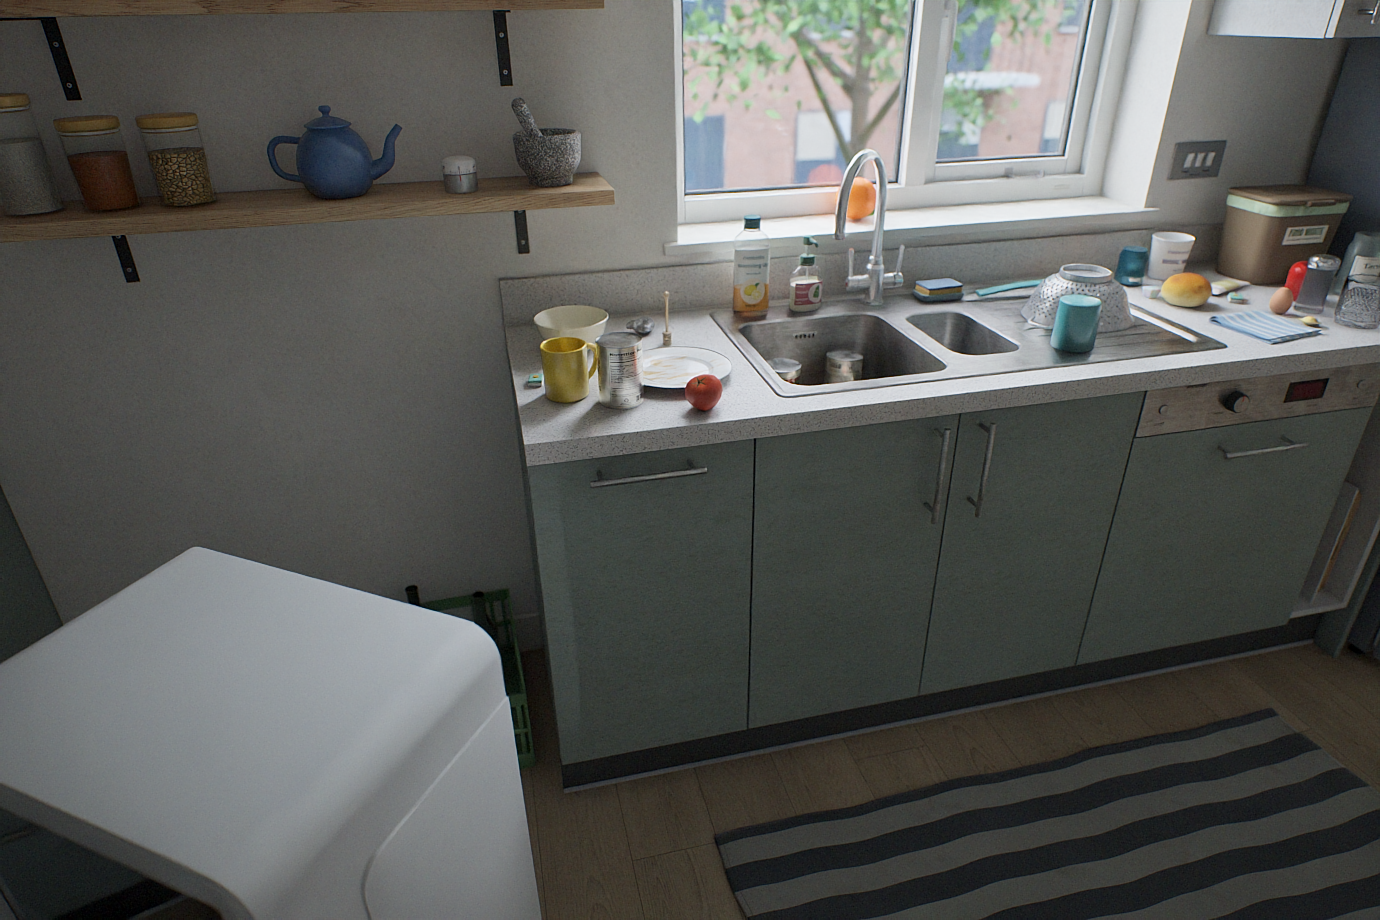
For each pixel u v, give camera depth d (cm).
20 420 176.0
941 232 203.7
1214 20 196.2
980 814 182.2
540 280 186.2
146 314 172.5
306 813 79.8
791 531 163.3
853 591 174.0
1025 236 211.8
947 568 177.3
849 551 168.9
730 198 207.2
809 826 179.6
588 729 174.0
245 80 158.4
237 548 199.9
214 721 89.2
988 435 159.2
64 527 188.1
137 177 161.3
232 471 191.3
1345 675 218.9
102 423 180.0
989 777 190.1
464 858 103.5
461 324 188.5
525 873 119.7
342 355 185.4
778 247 197.8
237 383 182.9
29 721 89.5
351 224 173.9
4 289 164.5
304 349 183.0
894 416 152.0
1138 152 215.3
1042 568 183.9
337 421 191.8
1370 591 216.6
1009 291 205.8
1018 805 184.1
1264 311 186.8
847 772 193.4
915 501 167.1
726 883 169.3
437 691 94.9
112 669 96.4
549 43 167.5
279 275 175.1
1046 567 184.0
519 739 201.9
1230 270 212.9
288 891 76.7
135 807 79.6
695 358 167.1
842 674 184.1
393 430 195.9
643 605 162.9
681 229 202.3
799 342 192.5
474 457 203.7
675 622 166.7
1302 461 187.9
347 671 95.6
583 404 151.0
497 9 144.6
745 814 183.7
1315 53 207.8
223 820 78.2
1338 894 164.9
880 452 159.8
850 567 170.9
